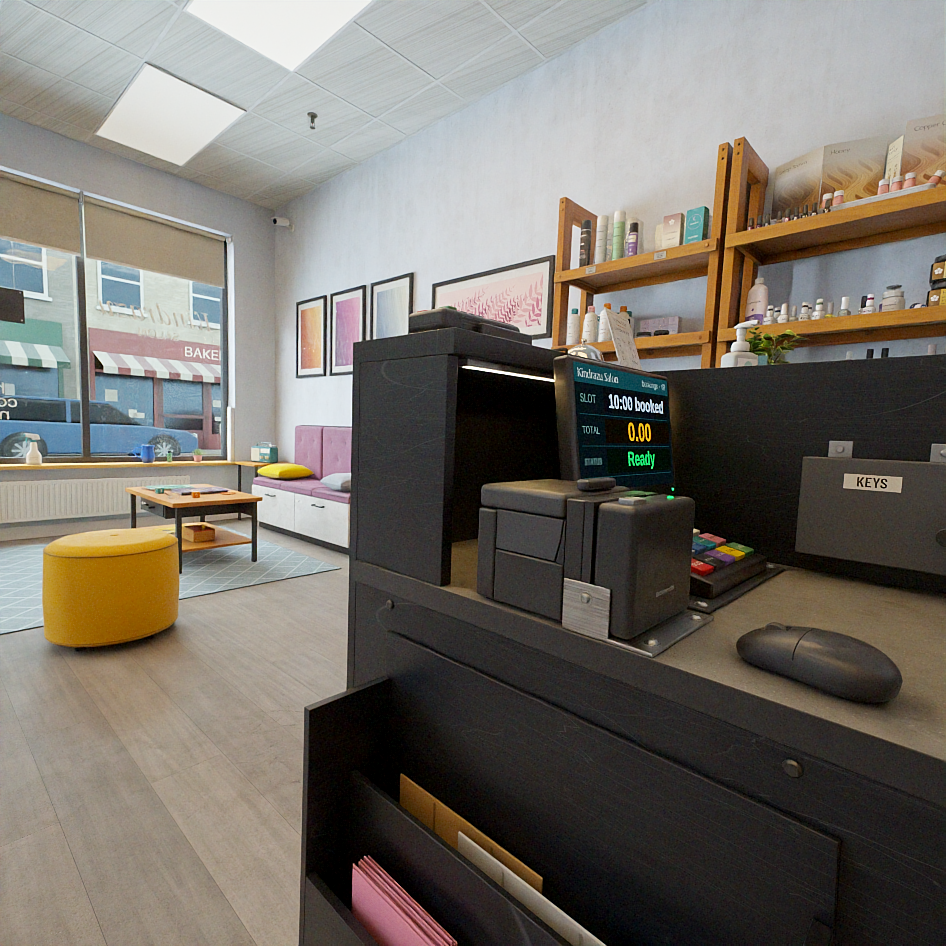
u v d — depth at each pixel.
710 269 2.146
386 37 2.913
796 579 0.752
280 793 1.368
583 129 2.909
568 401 0.693
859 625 0.574
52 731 1.617
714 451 0.904
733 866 0.421
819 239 2.081
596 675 0.504
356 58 3.081
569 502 0.520
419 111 3.551
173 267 4.715
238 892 1.086
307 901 0.640
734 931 0.423
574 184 2.956
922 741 0.356
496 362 0.690
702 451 0.917
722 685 0.422
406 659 0.688
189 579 3.144
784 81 2.266
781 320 1.985
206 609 2.671
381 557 0.728
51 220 4.112
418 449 0.668
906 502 0.696
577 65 2.924
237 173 4.537
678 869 0.451
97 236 4.317
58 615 2.101
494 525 0.589
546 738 0.539
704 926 0.438
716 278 2.132
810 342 2.172
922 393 0.723
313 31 2.880
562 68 2.988
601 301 2.864
